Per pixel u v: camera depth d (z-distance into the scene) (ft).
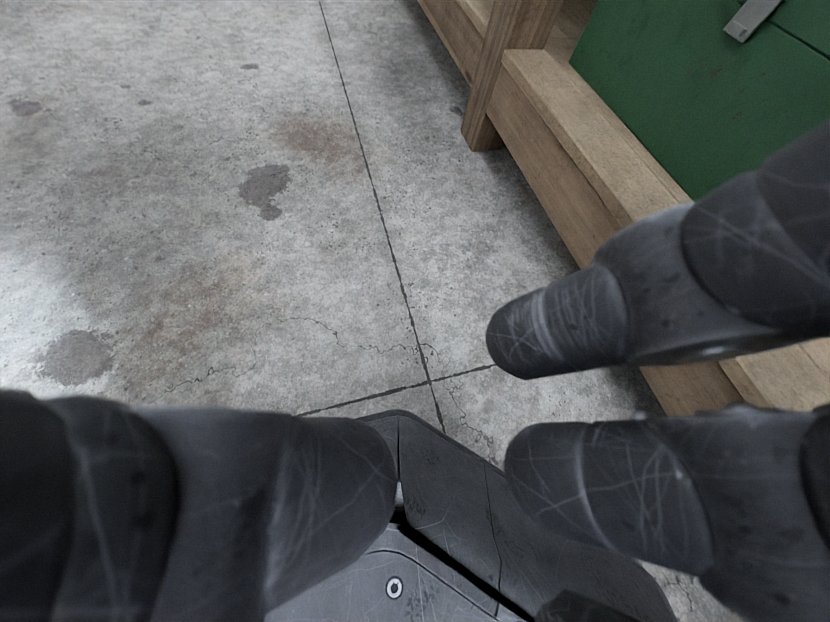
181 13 2.598
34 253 1.425
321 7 2.951
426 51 2.781
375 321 1.472
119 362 1.249
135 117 1.932
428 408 1.313
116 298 1.372
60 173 1.659
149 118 1.942
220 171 1.801
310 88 2.297
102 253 1.467
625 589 0.530
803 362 0.867
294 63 2.432
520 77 1.489
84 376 1.209
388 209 1.818
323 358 1.359
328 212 1.752
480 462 0.702
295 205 1.748
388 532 0.424
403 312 1.512
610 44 1.331
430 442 0.644
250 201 1.723
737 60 0.942
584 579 0.504
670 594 1.105
